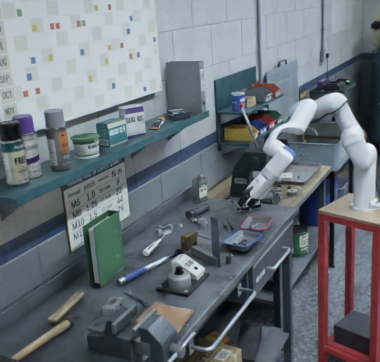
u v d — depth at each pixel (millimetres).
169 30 2748
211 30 3153
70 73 2065
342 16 5780
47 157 2052
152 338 1566
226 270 2203
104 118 2337
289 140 4339
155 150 2721
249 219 2627
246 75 3626
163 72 2729
